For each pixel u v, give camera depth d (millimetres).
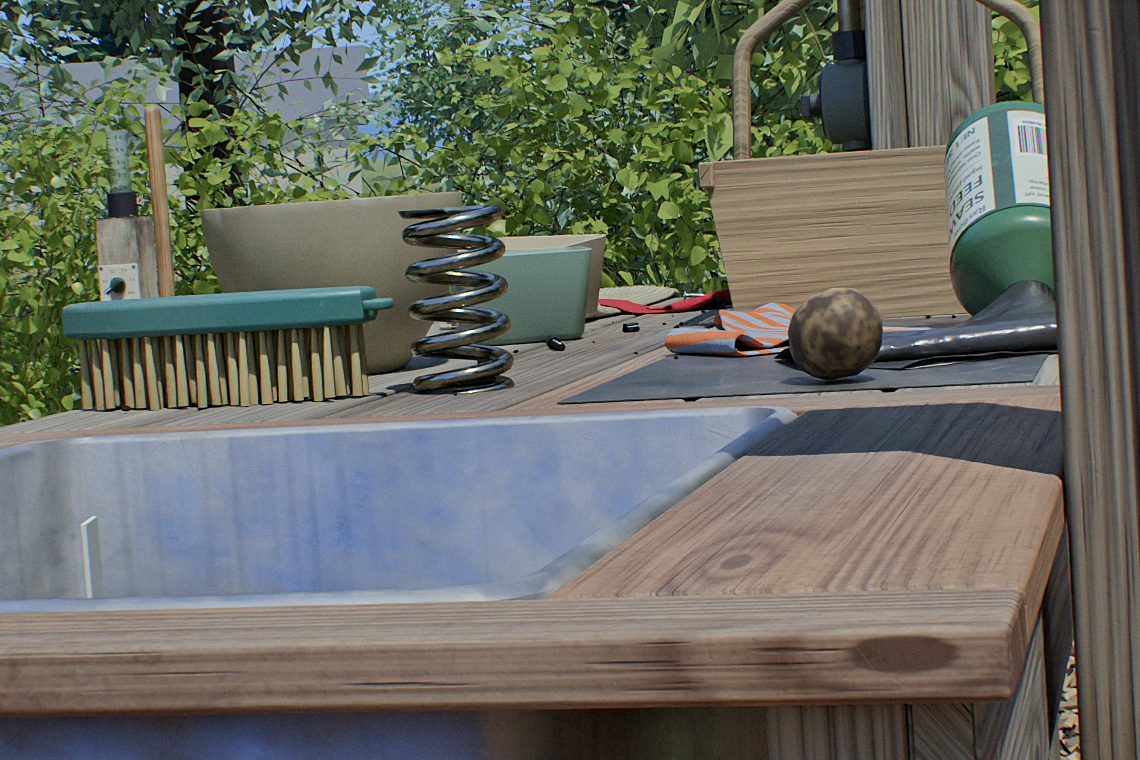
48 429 1369
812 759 635
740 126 2063
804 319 1292
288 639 651
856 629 611
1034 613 691
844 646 610
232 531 1261
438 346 1416
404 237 1428
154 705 657
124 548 1277
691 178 7809
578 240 2075
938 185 1823
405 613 679
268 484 1254
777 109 8504
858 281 1841
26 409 8242
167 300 1439
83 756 730
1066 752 3662
